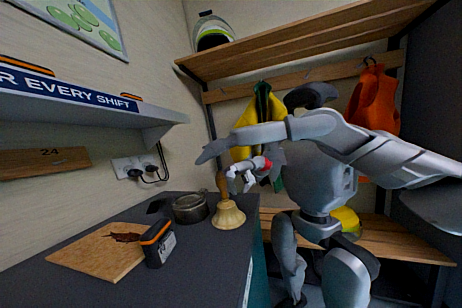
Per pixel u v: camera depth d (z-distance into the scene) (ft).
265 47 2.072
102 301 0.550
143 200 1.594
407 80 2.151
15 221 0.810
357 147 0.571
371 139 0.562
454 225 0.411
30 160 0.853
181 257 0.730
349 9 1.530
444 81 1.706
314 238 1.379
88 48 1.226
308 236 1.436
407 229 2.395
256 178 1.824
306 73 2.413
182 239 0.870
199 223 1.028
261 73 2.753
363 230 2.317
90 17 1.240
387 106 1.940
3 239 0.770
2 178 0.760
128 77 1.559
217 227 0.948
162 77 2.072
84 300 0.560
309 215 1.437
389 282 2.310
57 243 0.954
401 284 2.265
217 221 0.976
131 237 0.899
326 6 2.249
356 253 1.170
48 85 0.547
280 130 0.621
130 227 1.019
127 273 0.665
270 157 0.734
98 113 0.838
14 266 0.777
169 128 1.516
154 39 1.989
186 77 2.700
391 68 2.113
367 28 1.847
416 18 1.734
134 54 1.658
